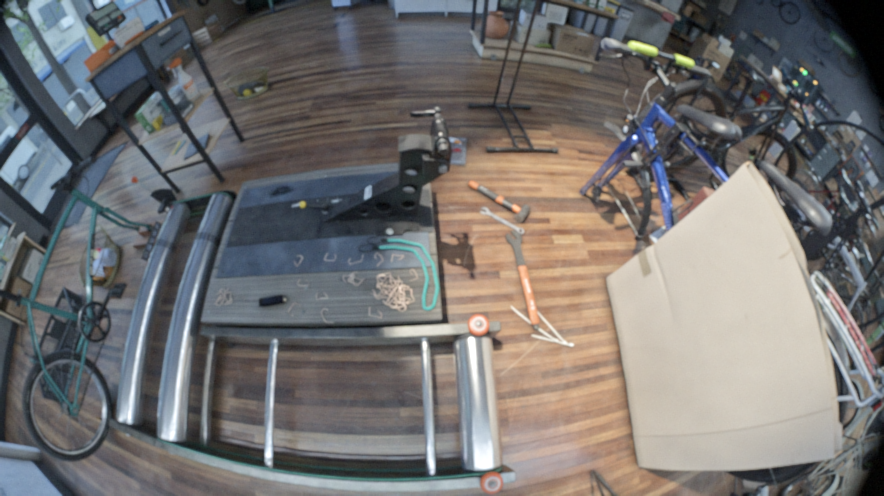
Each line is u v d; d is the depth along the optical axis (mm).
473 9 1729
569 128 1424
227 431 757
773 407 253
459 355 757
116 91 636
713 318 476
